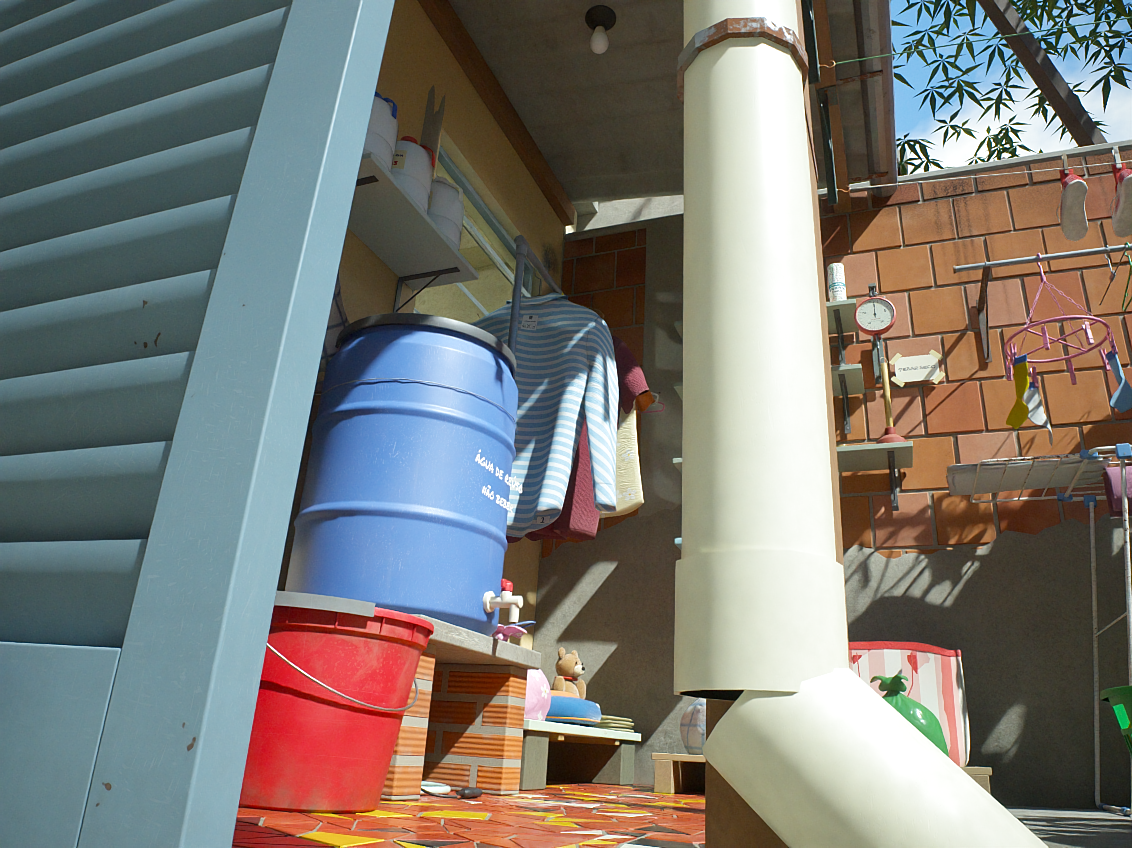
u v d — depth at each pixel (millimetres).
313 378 465
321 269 479
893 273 3135
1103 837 1275
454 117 2865
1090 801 2278
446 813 1194
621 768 2598
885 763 314
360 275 2254
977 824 300
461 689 1820
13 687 418
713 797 401
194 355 464
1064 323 2822
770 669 339
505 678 1792
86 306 530
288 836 811
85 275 559
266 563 416
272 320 451
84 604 443
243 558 401
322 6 555
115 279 550
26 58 710
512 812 1297
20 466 492
